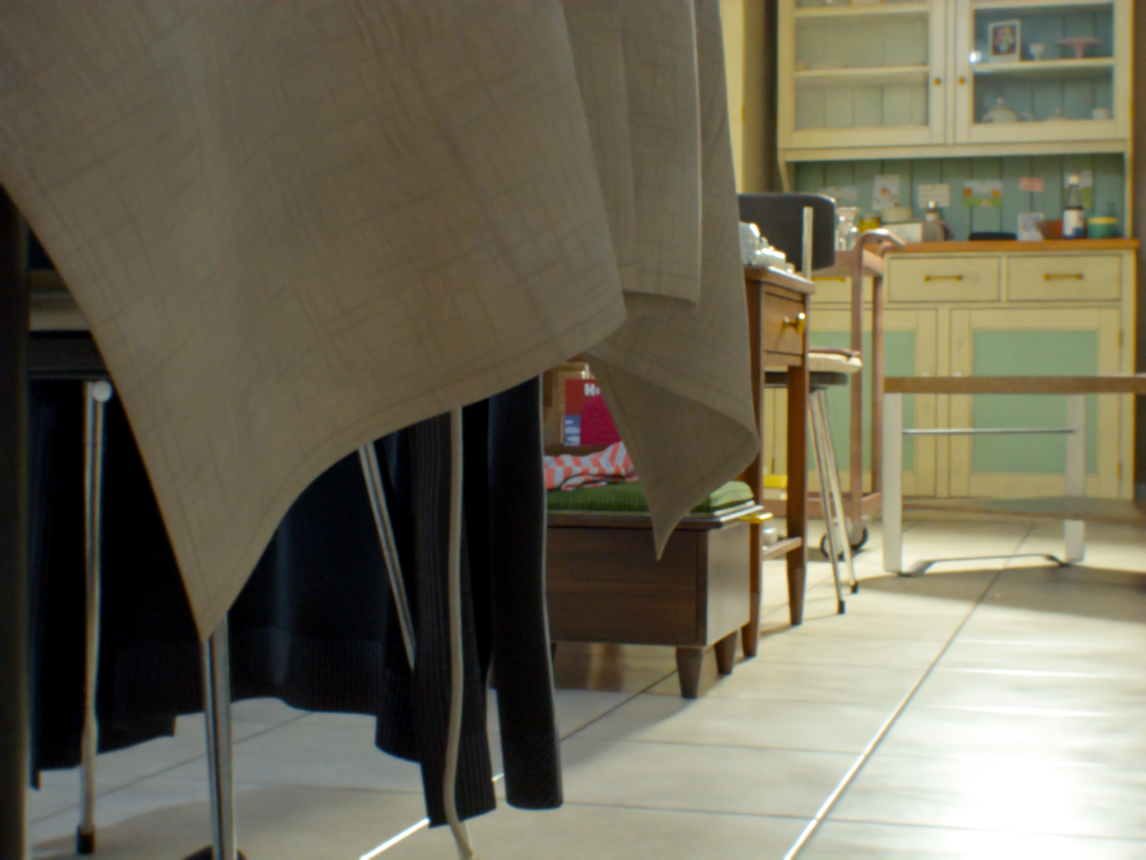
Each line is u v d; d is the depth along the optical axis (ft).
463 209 2.773
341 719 7.978
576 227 2.799
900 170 21.924
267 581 5.699
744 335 3.658
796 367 11.259
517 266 2.770
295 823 6.054
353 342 2.827
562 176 2.791
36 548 5.335
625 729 7.774
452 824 4.478
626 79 3.209
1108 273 19.931
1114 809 6.313
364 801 6.384
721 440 3.795
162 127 2.383
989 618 11.671
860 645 10.397
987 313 20.277
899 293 20.511
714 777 6.810
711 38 3.641
